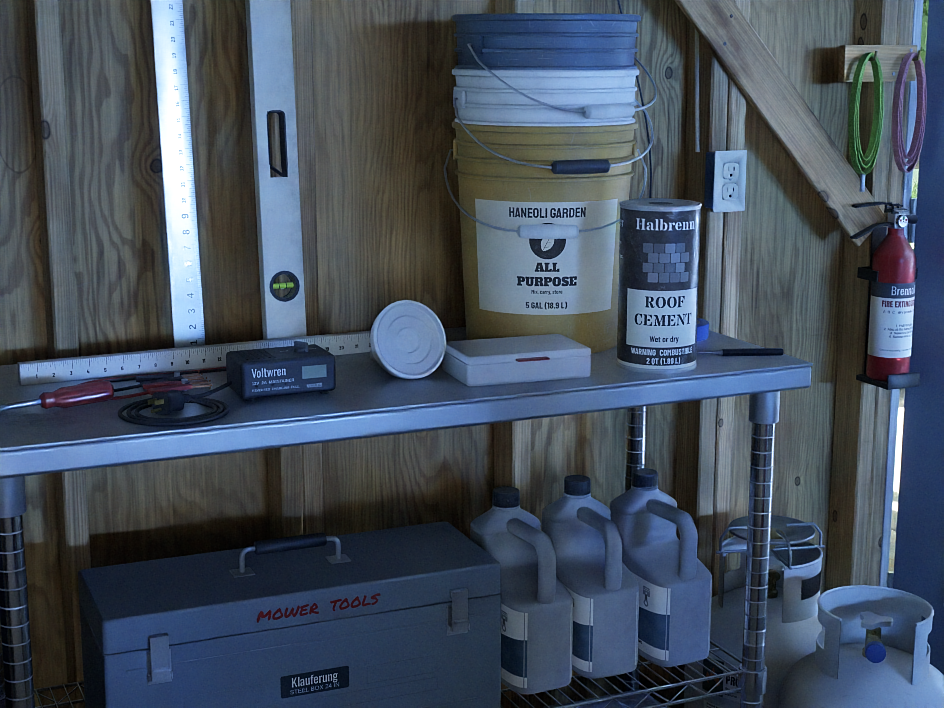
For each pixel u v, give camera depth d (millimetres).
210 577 2193
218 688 2111
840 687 2506
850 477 3116
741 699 2481
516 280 2358
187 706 2097
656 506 2495
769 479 2389
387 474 2749
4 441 1877
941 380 3047
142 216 2474
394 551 2306
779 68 2805
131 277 2485
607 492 2955
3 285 2403
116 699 2054
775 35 2914
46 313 2421
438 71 2640
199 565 2243
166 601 2099
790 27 2925
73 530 2435
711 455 2932
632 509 2512
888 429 3110
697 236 2254
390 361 2204
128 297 2490
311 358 2108
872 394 3070
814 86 2974
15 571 1917
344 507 2725
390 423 2060
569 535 2478
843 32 2979
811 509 3176
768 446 2375
